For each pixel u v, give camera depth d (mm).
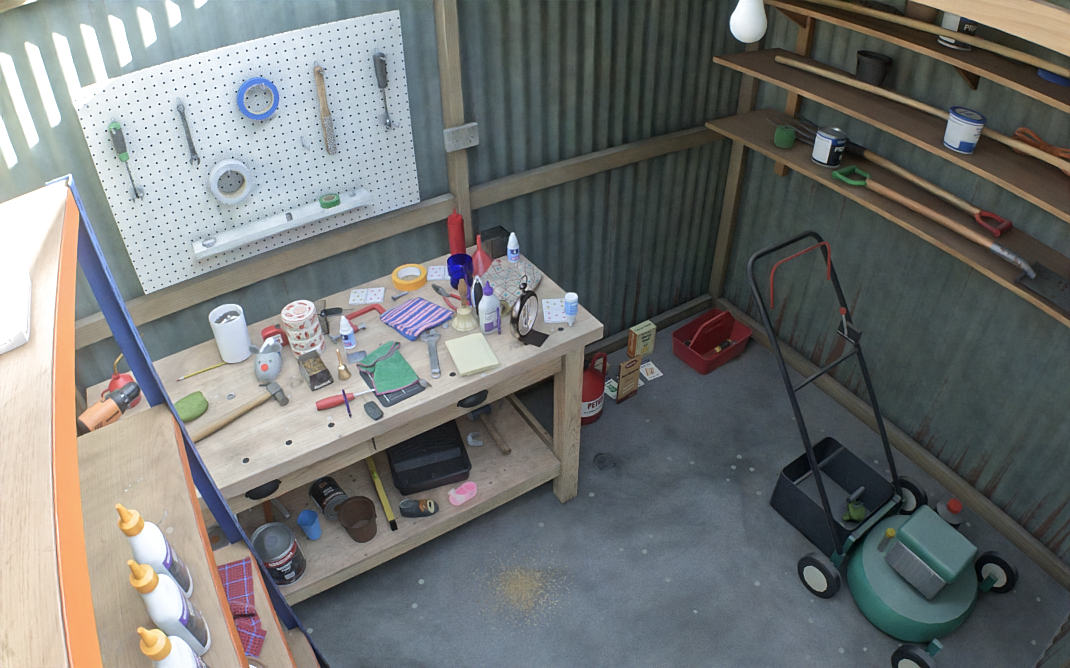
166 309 1803
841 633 2014
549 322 1955
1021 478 2175
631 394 2935
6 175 1371
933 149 1679
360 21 1626
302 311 1774
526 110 2211
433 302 2041
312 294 2142
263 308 2069
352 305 2035
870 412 2740
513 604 2159
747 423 2804
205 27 1487
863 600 2009
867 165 2183
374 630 2071
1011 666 1828
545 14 2038
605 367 2831
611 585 2212
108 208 1590
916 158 2160
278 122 1659
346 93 1723
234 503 1590
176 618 621
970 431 2342
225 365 1815
